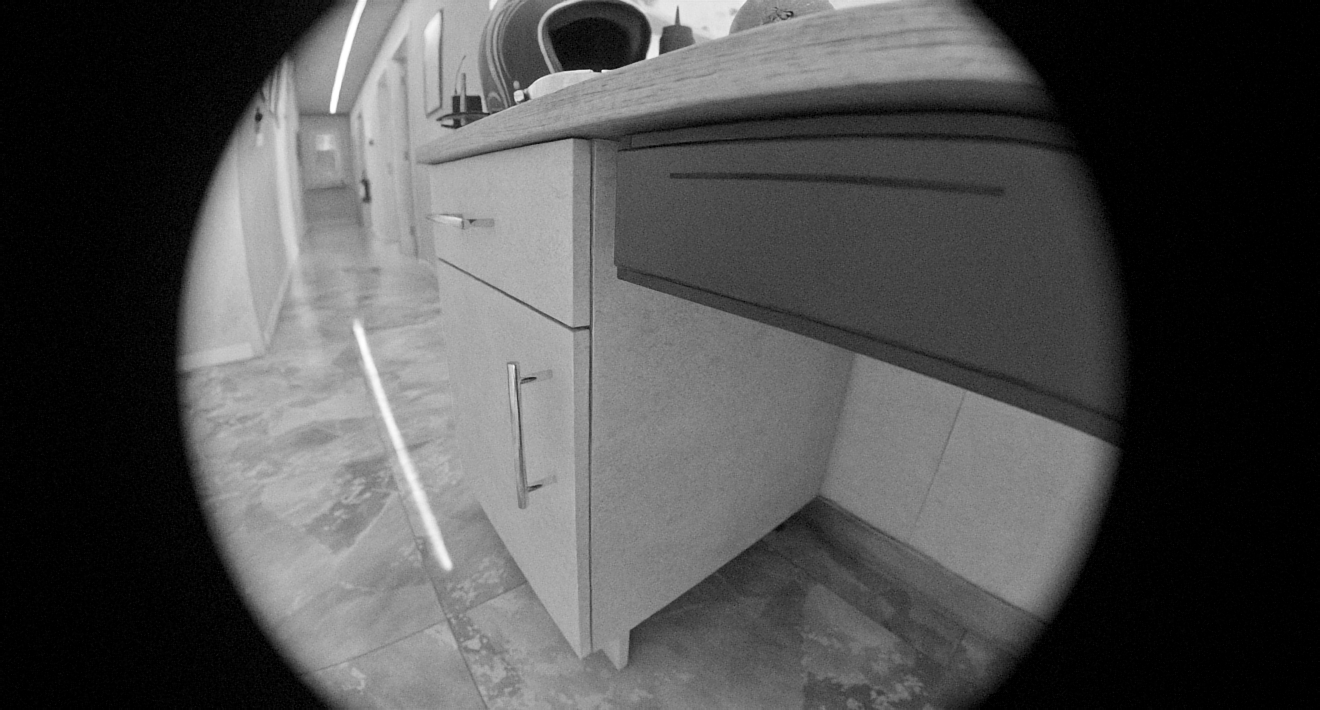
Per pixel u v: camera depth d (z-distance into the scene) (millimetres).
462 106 592
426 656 584
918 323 146
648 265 259
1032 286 116
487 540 828
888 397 739
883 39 119
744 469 636
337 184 8682
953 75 108
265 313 1790
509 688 557
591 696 558
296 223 5023
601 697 558
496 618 665
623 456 451
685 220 227
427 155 579
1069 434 522
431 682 547
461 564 763
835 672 602
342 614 624
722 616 701
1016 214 115
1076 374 109
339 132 8438
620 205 270
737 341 519
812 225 171
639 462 472
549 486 476
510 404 394
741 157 191
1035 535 571
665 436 487
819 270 173
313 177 8404
